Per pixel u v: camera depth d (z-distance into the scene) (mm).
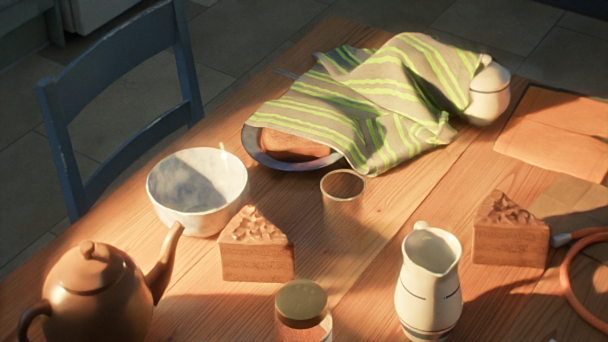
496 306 1245
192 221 1302
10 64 3323
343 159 1505
